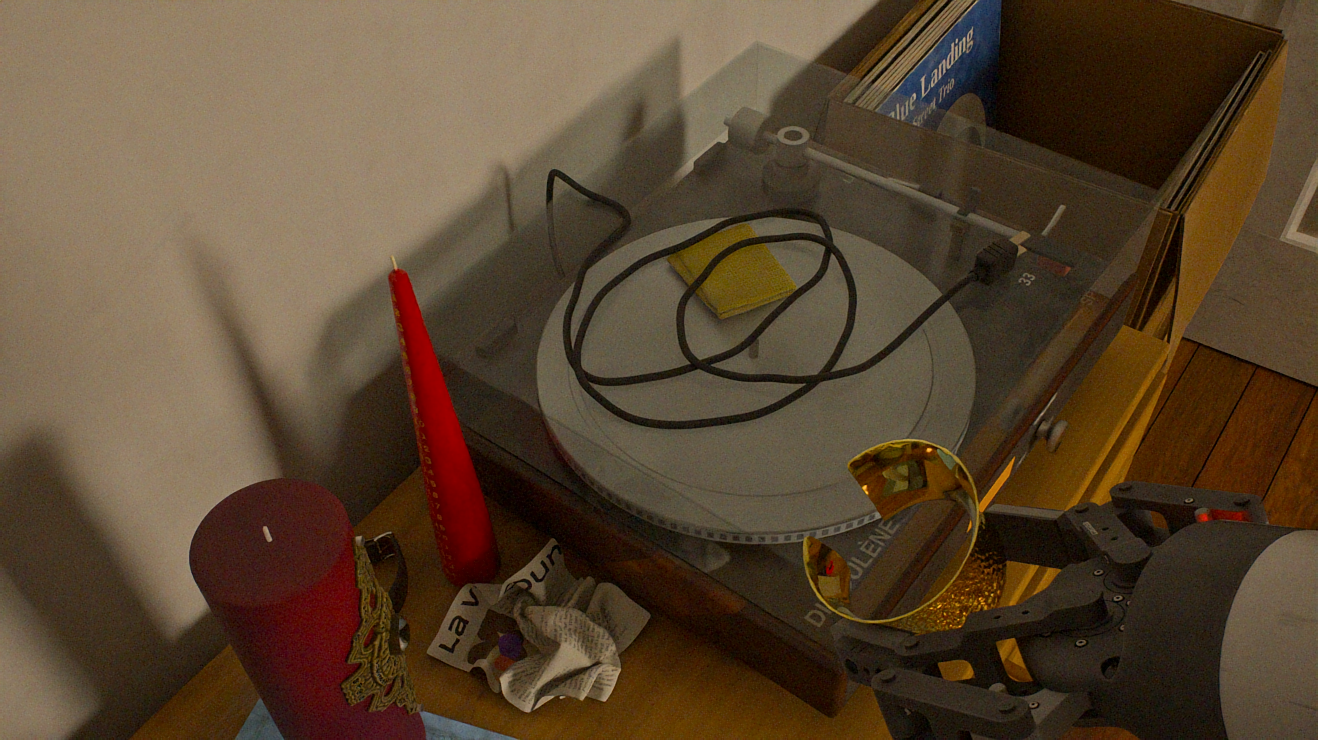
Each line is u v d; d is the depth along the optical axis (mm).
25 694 742
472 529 794
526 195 952
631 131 1040
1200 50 1306
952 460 436
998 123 1511
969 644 392
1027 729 348
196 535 590
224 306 740
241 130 693
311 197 761
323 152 753
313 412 852
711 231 836
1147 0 1304
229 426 788
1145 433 1700
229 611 569
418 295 894
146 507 758
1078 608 376
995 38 1414
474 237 920
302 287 789
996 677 394
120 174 639
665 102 1066
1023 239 797
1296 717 305
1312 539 330
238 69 673
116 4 595
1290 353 1726
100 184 632
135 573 775
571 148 976
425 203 855
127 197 649
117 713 818
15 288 617
